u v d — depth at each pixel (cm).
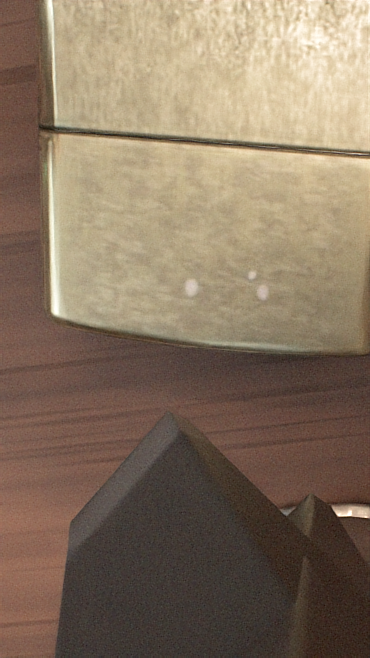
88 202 11.8
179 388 13.8
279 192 11.5
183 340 12.2
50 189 11.8
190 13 11.0
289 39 10.9
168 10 11.0
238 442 14.0
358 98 11.0
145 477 6.1
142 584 5.7
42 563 15.0
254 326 12.0
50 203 11.9
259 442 14.0
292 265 11.7
